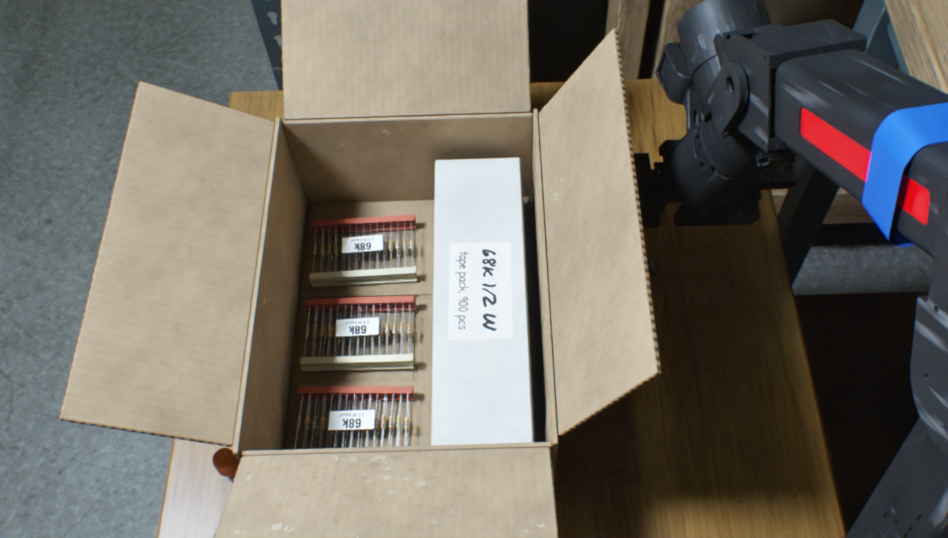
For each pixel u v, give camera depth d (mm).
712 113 610
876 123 438
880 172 434
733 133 600
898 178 417
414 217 864
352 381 797
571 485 750
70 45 2057
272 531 576
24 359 1653
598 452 764
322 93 798
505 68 798
